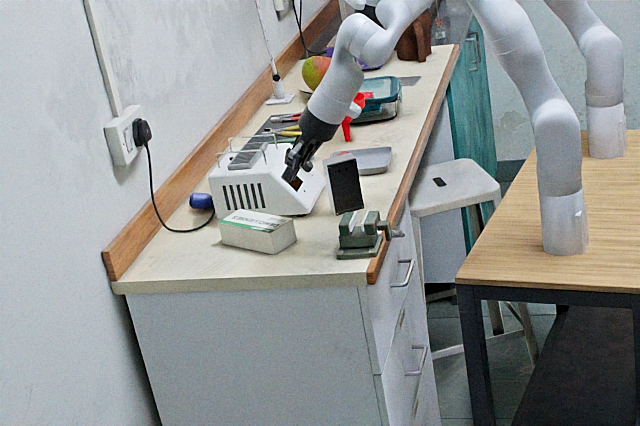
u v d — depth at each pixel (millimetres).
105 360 2038
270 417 2139
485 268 2193
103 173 2075
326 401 2087
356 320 1985
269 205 2200
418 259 2748
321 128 1925
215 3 2731
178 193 2379
